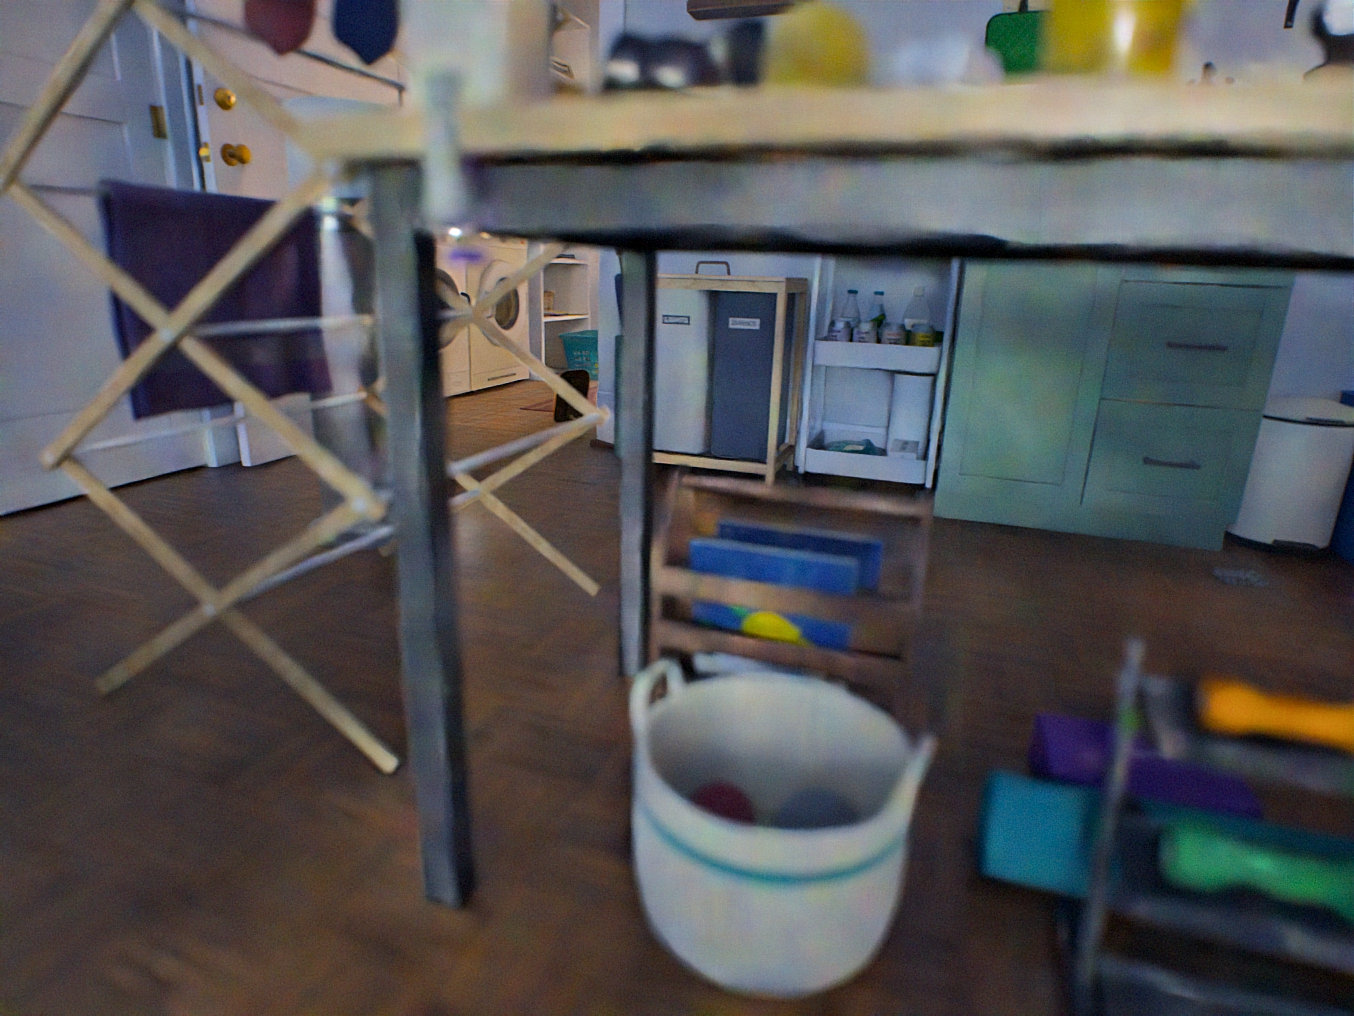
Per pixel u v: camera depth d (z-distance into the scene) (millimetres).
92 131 1988
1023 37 2123
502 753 1043
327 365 1481
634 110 478
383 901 790
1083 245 883
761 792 920
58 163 1921
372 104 1566
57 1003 659
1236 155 413
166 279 1148
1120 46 422
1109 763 693
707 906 668
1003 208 458
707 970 696
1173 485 1887
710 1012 681
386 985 695
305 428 2616
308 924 757
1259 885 597
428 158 521
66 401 2019
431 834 761
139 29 2054
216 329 962
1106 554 1892
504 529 1942
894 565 1069
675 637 1030
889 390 2542
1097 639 1432
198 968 702
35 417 1947
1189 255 851
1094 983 672
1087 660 1350
